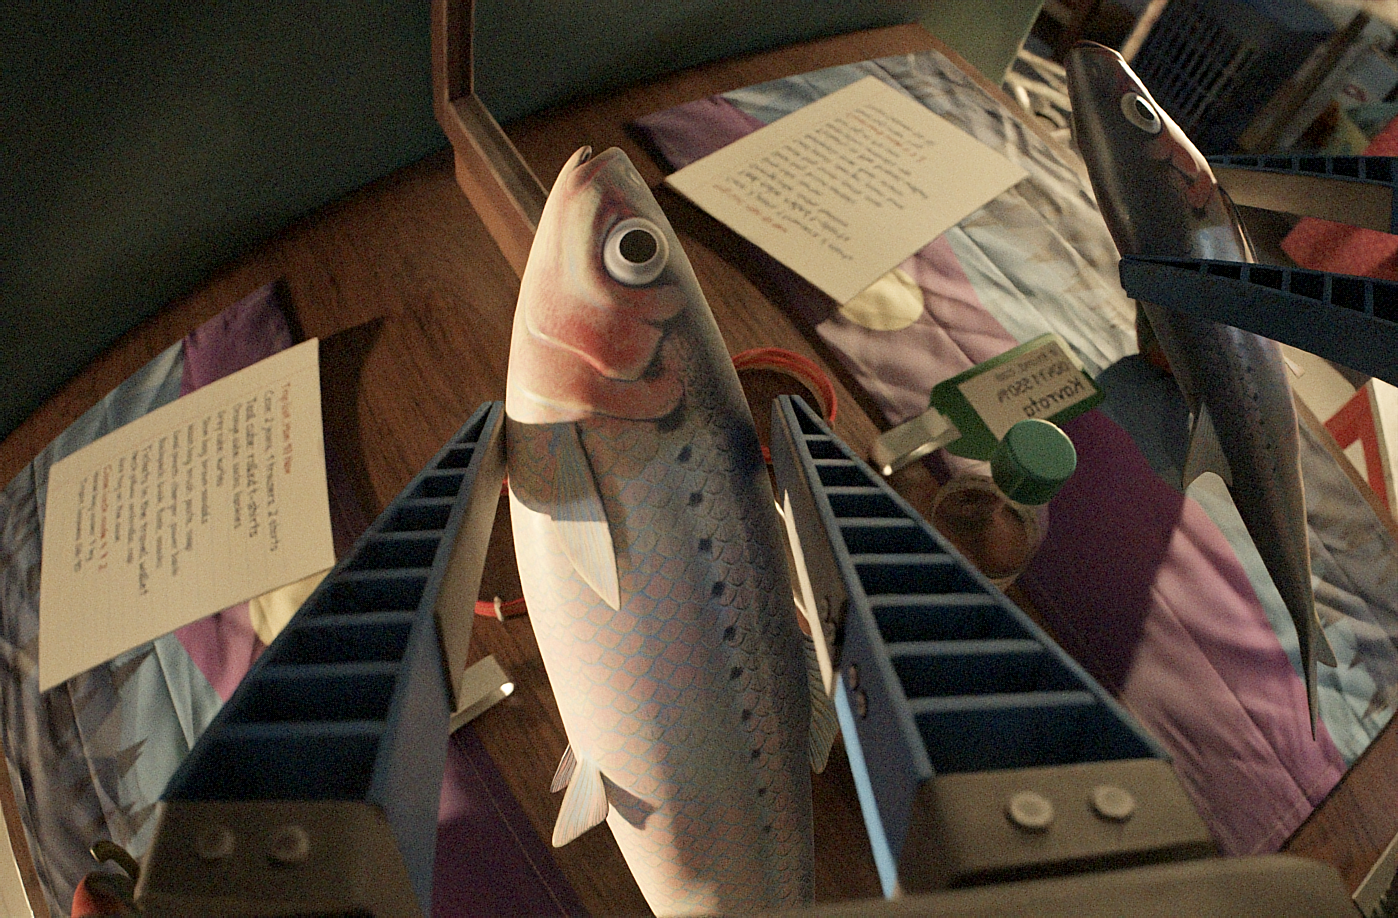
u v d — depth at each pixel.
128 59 0.210
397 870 0.081
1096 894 0.076
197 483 0.364
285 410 0.391
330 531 0.381
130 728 0.319
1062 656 0.114
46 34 0.130
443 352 0.432
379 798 0.078
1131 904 0.076
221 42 0.263
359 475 0.398
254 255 0.414
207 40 0.253
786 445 0.158
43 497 0.325
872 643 0.110
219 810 0.071
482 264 0.456
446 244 0.454
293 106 0.353
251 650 0.354
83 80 0.190
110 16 0.169
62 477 0.332
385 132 0.431
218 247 0.396
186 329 0.386
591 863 0.378
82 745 0.305
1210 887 0.078
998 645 0.114
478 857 0.363
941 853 0.088
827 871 0.407
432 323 0.435
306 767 0.085
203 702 0.338
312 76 0.344
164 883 0.063
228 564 0.359
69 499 0.331
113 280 0.334
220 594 0.353
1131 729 0.105
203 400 0.377
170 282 0.382
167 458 0.362
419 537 0.116
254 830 0.071
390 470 0.404
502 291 0.454
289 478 0.382
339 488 0.392
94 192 0.266
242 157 0.353
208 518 0.362
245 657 0.352
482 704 0.381
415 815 0.090
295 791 0.087
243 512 0.369
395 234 0.446
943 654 0.112
